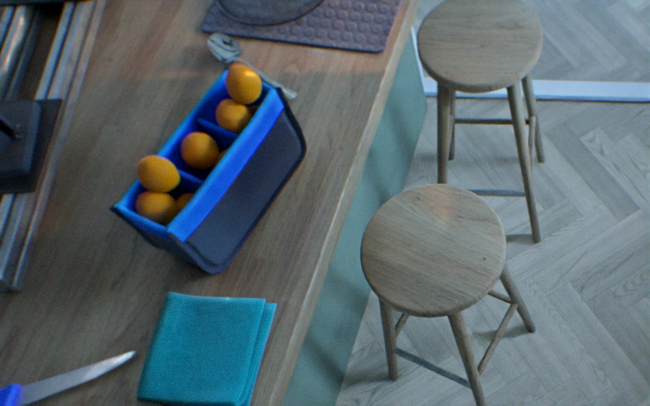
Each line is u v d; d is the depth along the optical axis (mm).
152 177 763
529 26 1366
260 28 1050
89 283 893
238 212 857
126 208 785
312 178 935
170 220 803
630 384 1723
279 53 1032
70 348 857
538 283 1855
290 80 1009
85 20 1047
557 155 2019
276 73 1016
